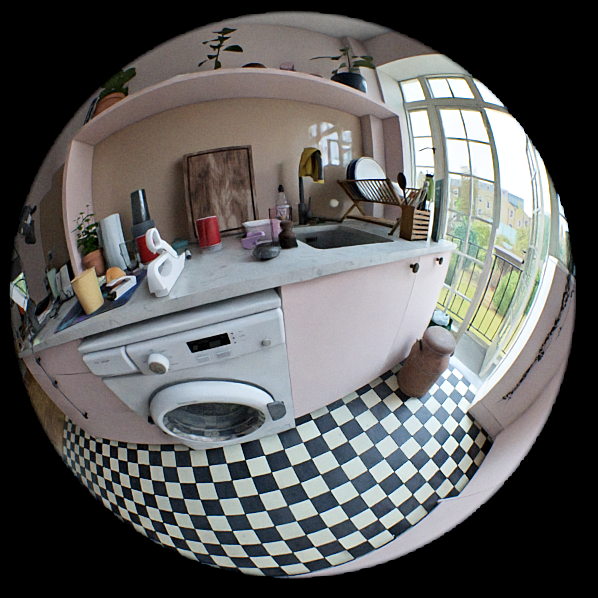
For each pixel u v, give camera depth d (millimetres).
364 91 454
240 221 780
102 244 438
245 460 624
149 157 494
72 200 240
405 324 782
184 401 345
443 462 385
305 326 495
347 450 654
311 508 376
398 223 682
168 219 707
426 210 598
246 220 789
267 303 367
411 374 833
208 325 340
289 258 439
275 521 305
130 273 473
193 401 352
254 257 464
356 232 810
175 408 349
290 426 768
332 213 1046
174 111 403
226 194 710
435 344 703
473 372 823
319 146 801
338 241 951
